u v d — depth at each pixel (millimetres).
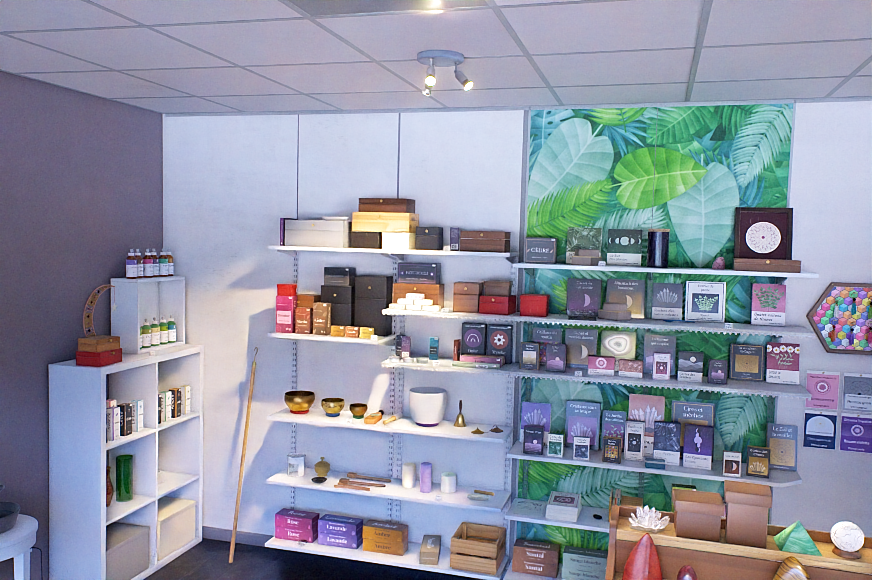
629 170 3795
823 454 3637
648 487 3869
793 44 2617
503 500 3912
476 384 4082
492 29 2504
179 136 4480
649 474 3863
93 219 3994
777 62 2876
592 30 2489
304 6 2311
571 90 3484
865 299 3539
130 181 4256
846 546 1512
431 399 3917
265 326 4406
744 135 3642
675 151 3731
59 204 3767
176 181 4505
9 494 3563
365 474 4293
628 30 2480
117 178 4154
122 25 2595
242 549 4443
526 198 3943
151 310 4449
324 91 3661
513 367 3856
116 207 4156
